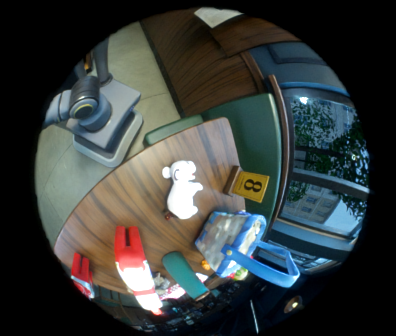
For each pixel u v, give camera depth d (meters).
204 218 0.219
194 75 0.439
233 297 2.846
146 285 0.051
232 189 0.234
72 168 0.278
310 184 0.399
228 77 0.335
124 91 0.212
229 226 0.163
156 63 0.480
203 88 0.484
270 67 0.160
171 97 0.740
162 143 0.132
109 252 0.082
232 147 0.238
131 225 0.116
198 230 0.214
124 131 0.413
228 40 0.126
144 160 0.120
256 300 1.402
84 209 0.061
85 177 0.391
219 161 0.215
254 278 3.779
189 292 0.084
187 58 0.341
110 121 0.222
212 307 2.329
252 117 0.332
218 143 0.204
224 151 0.220
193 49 0.259
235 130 0.421
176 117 0.833
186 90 0.580
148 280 0.055
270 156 0.381
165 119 0.772
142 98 0.577
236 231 0.146
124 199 0.107
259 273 0.068
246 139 0.414
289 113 0.326
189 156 0.165
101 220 0.081
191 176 0.148
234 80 0.330
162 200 0.147
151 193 0.134
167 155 0.141
